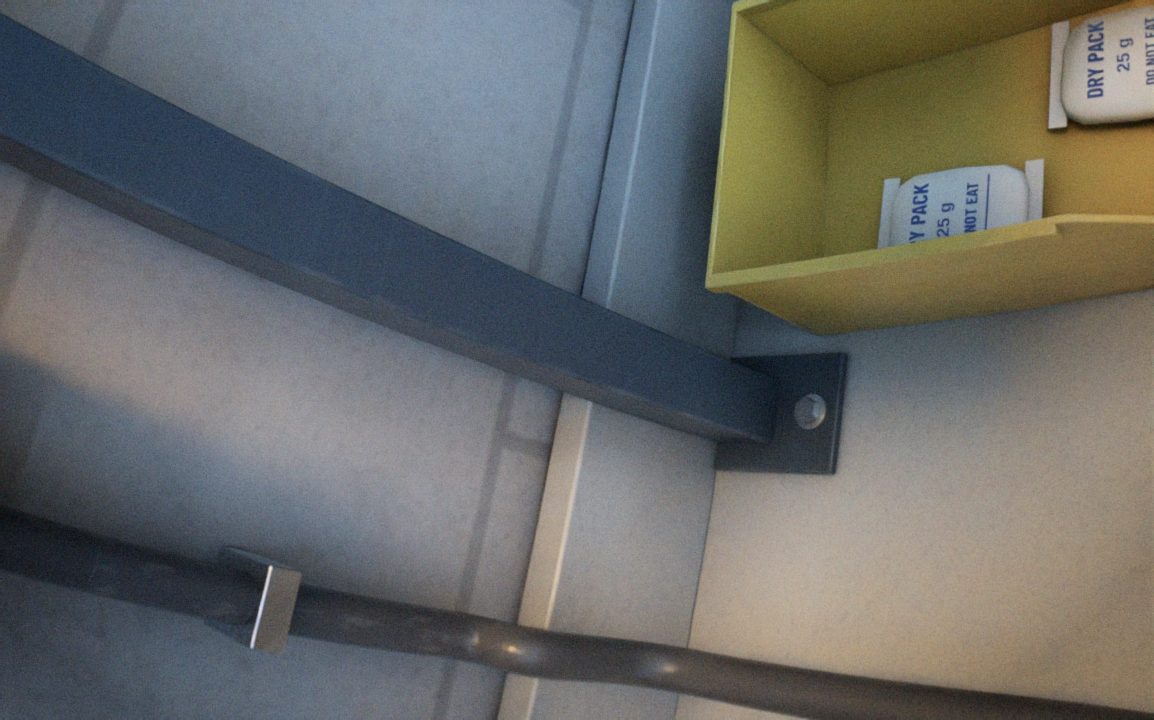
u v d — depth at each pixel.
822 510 0.391
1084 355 0.345
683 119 0.483
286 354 0.334
